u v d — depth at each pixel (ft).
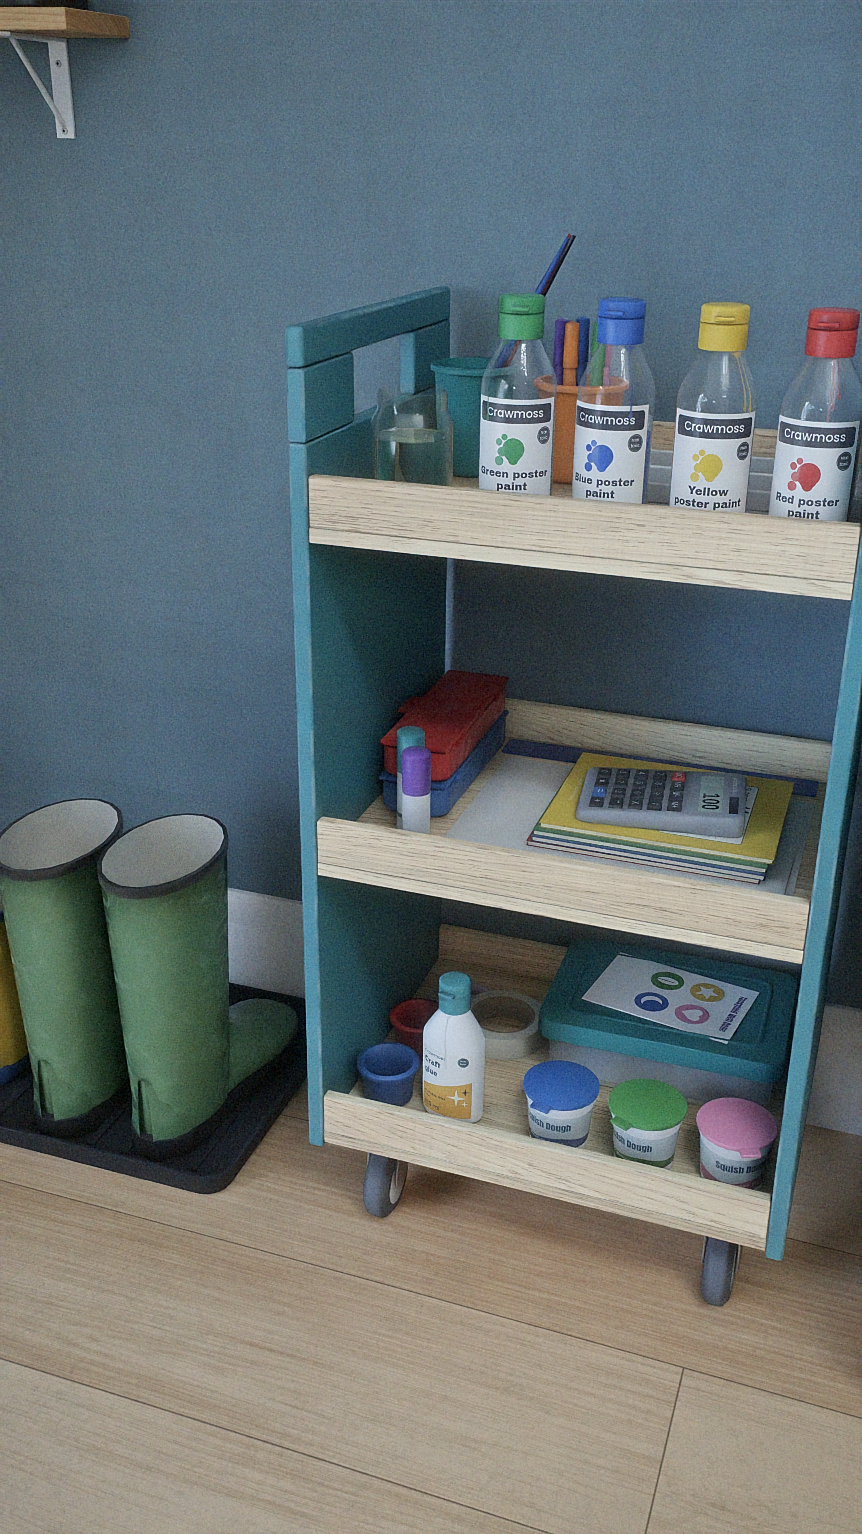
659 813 4.001
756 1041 4.388
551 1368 4.040
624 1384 3.993
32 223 4.809
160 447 4.968
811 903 3.508
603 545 3.341
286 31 4.294
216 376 4.795
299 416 3.468
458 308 4.433
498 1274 4.367
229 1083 4.990
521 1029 4.712
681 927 3.659
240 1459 3.756
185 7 4.368
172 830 4.762
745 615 4.497
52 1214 4.587
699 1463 3.764
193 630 5.209
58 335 4.936
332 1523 3.589
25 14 4.171
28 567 5.348
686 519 3.252
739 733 4.537
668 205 4.117
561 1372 4.028
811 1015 3.621
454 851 3.801
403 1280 4.339
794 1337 4.159
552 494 3.952
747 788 4.287
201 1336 4.131
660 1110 4.135
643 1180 4.004
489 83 4.156
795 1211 4.643
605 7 3.980
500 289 4.368
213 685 5.272
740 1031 4.443
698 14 3.911
